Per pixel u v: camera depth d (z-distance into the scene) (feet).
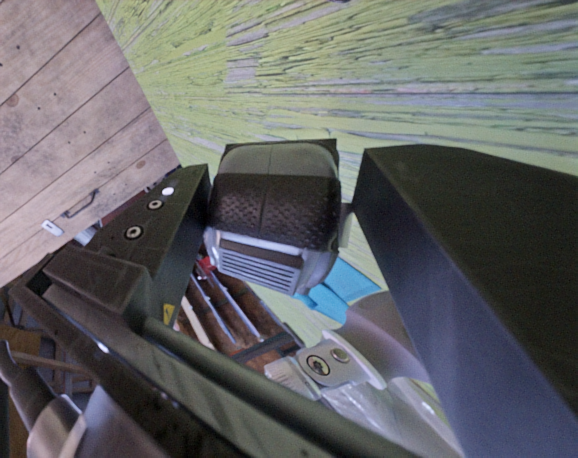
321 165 0.209
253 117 0.563
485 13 0.193
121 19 0.924
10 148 1.807
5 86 1.536
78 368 6.749
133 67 1.197
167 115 1.199
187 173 0.304
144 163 2.221
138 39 0.898
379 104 0.304
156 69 0.929
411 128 0.290
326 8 0.289
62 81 1.601
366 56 0.284
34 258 2.697
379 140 0.333
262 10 0.367
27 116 1.689
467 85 0.226
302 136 0.460
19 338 5.935
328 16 0.293
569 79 0.178
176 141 1.372
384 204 0.166
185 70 0.719
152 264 0.179
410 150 0.177
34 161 1.926
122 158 2.123
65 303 0.182
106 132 1.922
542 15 0.172
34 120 1.719
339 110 0.358
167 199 0.263
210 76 0.616
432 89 0.250
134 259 0.193
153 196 0.285
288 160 0.228
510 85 0.204
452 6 0.205
